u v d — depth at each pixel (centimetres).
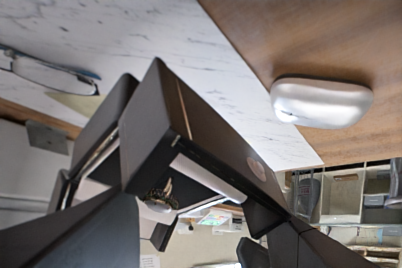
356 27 13.6
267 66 17.0
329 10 12.6
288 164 40.2
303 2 12.2
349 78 18.0
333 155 35.1
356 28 13.6
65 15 13.5
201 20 13.4
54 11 13.2
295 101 18.5
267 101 21.3
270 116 24.0
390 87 18.8
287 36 14.4
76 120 26.8
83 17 13.5
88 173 7.8
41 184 29.9
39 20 13.9
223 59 16.4
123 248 6.7
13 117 26.9
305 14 12.9
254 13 13.0
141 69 17.7
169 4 12.5
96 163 7.2
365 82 18.3
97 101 22.4
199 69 17.5
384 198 273.3
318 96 18.0
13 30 14.6
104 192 6.4
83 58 16.8
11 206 29.9
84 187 8.4
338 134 27.9
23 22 14.0
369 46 14.9
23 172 28.3
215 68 17.3
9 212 29.4
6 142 26.7
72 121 27.1
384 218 295.0
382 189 290.3
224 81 18.8
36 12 13.3
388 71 17.0
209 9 12.8
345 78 18.0
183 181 8.5
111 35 14.7
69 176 8.0
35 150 29.0
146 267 137.2
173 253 154.1
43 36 15.0
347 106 18.8
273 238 9.5
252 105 22.1
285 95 18.1
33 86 20.5
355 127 25.9
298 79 17.3
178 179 8.4
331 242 7.0
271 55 16.0
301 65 16.8
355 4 12.2
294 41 14.7
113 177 8.2
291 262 7.9
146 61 16.9
